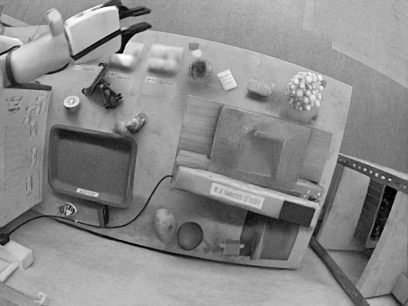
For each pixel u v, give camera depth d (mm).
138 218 790
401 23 1348
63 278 541
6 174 530
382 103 1474
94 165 753
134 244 836
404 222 596
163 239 727
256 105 732
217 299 641
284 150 663
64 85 705
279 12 1361
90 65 696
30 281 469
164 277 695
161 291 626
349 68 1429
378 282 638
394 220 592
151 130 739
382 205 947
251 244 807
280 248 820
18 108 538
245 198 578
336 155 765
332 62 1423
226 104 719
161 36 689
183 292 644
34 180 696
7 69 293
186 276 726
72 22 338
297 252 827
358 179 983
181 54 698
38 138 683
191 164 626
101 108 724
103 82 674
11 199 566
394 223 594
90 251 711
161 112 731
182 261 807
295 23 1375
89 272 610
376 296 680
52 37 325
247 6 1354
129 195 744
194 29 1379
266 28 1383
